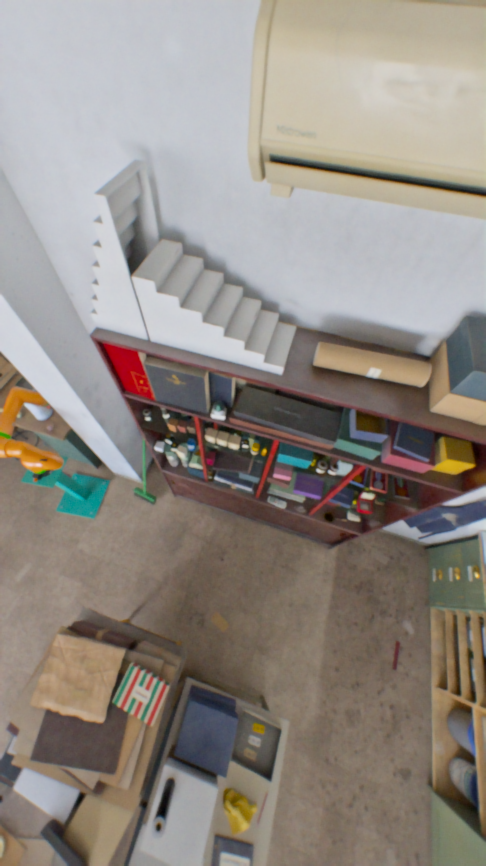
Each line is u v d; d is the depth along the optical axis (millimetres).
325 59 525
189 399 1429
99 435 2367
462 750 2240
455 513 2168
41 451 2147
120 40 722
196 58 708
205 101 766
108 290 1033
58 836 1377
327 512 2357
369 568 2946
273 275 1108
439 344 1133
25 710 1593
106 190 774
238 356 1109
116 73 775
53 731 1553
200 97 763
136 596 2781
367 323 1153
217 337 1060
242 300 1148
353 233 912
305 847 2052
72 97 846
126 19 691
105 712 1569
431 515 2351
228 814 1625
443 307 1013
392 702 2444
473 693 2274
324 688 2478
